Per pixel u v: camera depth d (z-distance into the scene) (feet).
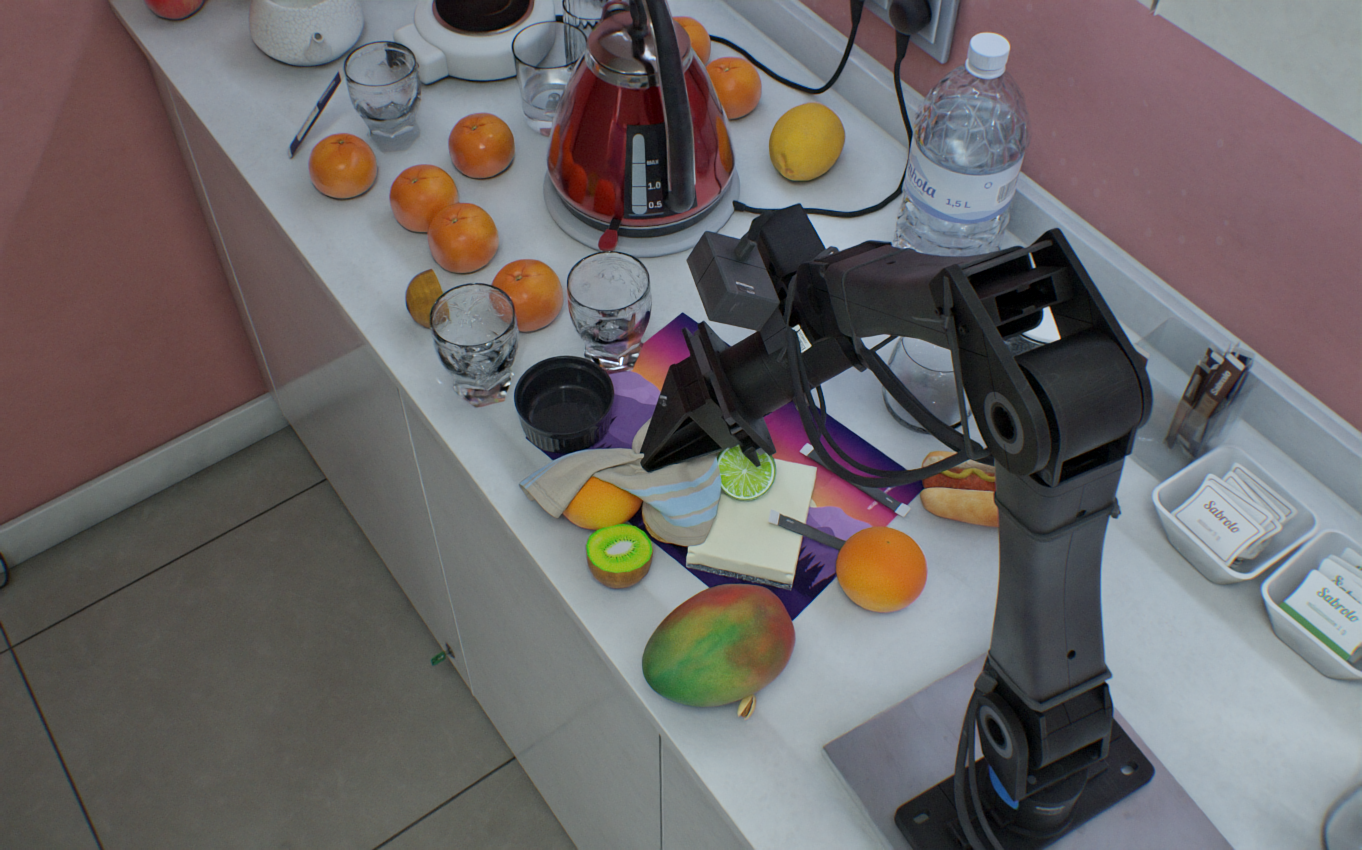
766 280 3.268
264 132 4.939
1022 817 3.156
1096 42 3.962
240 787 6.352
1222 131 3.728
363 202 4.704
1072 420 2.439
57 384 6.579
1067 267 2.573
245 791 6.340
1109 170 4.156
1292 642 3.554
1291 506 3.628
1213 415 3.827
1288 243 3.716
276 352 6.522
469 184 4.763
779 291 3.487
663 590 3.724
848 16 4.890
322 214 4.666
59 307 6.301
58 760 6.436
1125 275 4.222
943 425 2.785
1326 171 3.508
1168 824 3.261
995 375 2.487
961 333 2.533
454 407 4.130
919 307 2.746
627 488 3.640
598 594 3.716
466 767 6.414
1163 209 4.044
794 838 3.287
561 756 5.172
